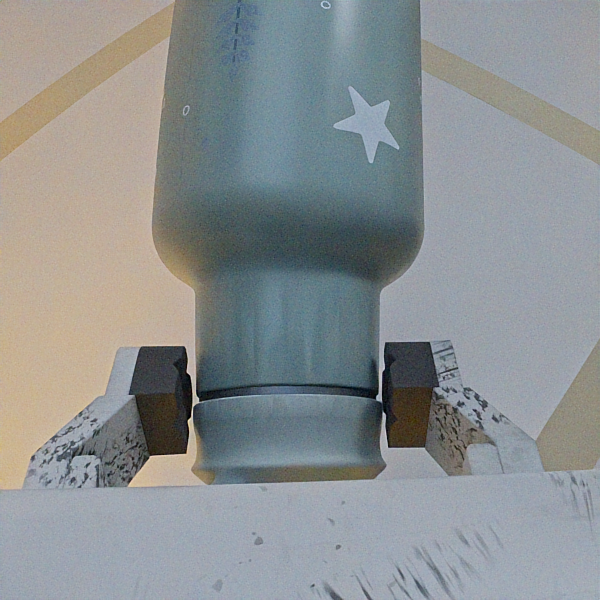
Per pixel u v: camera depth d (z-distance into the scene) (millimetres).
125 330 432
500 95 585
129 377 137
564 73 615
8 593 91
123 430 134
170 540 102
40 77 522
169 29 568
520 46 624
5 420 392
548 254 513
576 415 458
